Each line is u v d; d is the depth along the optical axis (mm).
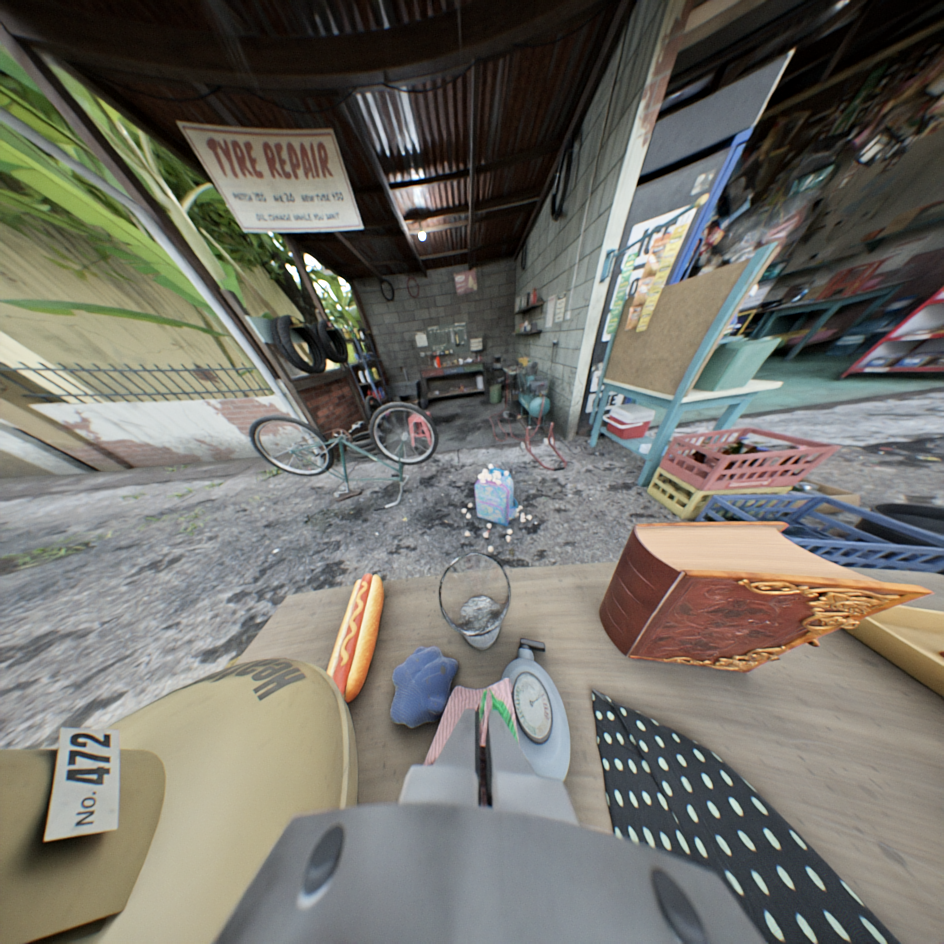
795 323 4427
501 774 72
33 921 109
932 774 259
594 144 1971
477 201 2864
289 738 163
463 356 5150
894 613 322
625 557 253
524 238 3551
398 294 4531
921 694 294
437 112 1988
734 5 1560
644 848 58
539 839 56
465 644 326
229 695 176
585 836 57
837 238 4170
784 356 4381
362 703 297
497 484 1513
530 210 3196
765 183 2818
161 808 139
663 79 1551
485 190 2726
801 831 232
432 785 69
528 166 2545
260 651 367
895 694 292
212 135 1717
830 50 2847
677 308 1450
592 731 259
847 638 323
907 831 239
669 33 1501
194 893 128
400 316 4720
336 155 1707
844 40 2735
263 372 2323
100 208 2537
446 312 4691
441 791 68
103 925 123
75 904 116
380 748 268
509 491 1535
